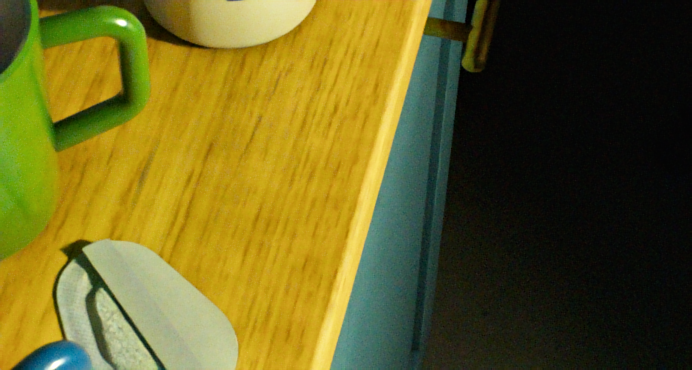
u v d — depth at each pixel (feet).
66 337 1.984
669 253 5.718
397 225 3.658
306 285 2.039
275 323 2.005
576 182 5.894
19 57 1.837
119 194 2.117
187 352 1.964
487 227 5.767
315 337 1.995
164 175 2.137
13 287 2.028
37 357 1.648
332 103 2.216
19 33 1.981
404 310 4.327
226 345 1.978
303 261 2.061
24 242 2.043
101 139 2.170
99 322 1.993
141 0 2.321
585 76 6.195
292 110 2.207
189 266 2.053
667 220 5.802
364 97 2.223
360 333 3.314
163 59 2.256
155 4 2.251
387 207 3.093
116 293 2.014
